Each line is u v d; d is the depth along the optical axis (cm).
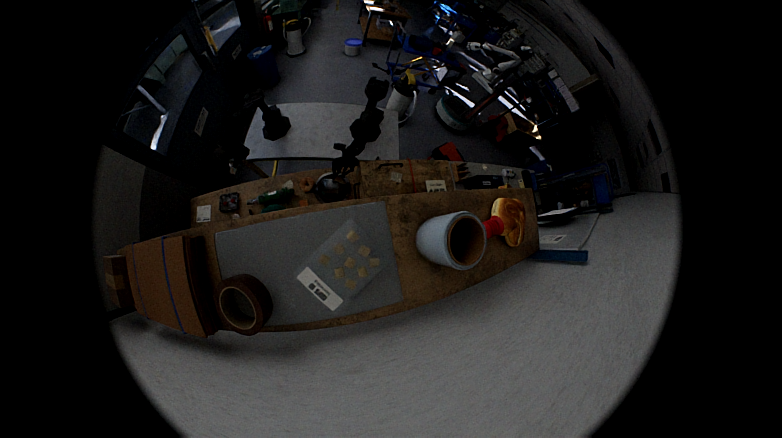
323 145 95.5
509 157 259.8
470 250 27.1
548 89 242.5
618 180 252.7
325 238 28.1
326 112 97.1
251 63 99.9
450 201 35.1
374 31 186.1
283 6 71.2
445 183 86.1
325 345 27.1
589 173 77.3
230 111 114.1
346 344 27.5
